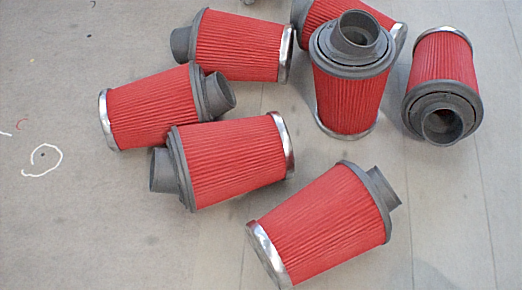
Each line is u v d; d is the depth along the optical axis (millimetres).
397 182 613
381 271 553
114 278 563
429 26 760
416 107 602
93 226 601
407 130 655
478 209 587
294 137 658
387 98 686
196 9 807
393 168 624
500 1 787
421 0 794
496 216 580
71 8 831
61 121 694
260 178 577
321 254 503
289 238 500
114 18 808
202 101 602
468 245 563
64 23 810
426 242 568
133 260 574
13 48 786
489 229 572
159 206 612
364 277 550
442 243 566
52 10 832
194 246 581
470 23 760
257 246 548
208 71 674
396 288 541
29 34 802
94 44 776
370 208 506
